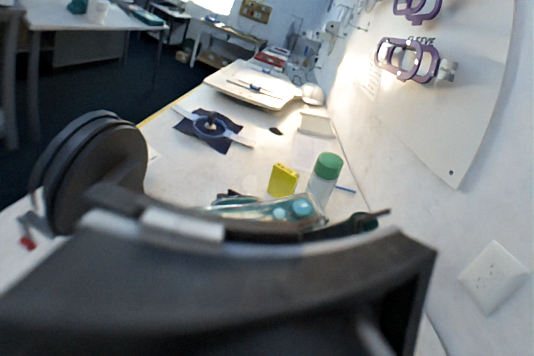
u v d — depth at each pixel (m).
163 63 2.065
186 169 0.265
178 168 0.251
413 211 0.247
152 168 0.192
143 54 1.878
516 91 0.206
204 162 0.329
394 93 0.520
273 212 0.072
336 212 0.327
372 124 0.579
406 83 0.486
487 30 0.297
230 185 0.299
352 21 1.260
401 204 0.287
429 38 0.464
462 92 0.302
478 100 0.260
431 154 0.296
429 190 0.253
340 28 1.598
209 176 0.291
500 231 0.086
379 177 0.410
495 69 0.253
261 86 0.943
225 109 0.667
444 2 0.451
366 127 0.606
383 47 0.644
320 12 3.717
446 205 0.198
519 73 0.213
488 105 0.237
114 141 0.092
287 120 0.810
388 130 0.485
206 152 0.372
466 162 0.217
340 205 0.359
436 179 0.257
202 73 2.543
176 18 2.534
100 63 0.924
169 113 0.429
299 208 0.082
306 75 1.851
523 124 0.169
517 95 0.201
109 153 0.075
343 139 0.737
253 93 0.828
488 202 0.139
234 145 0.473
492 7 0.300
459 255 0.098
